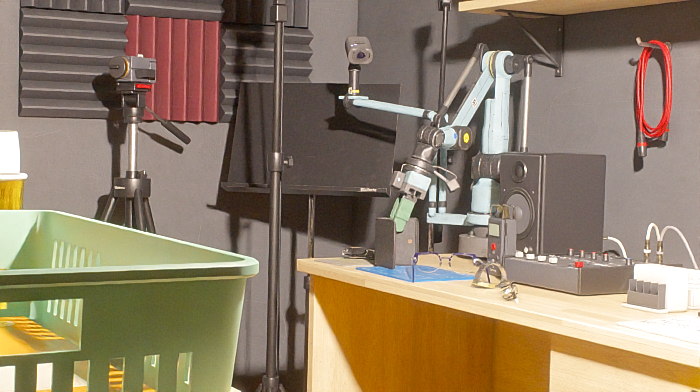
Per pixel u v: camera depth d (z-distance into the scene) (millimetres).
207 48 3458
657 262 2299
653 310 1977
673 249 2550
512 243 2434
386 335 2798
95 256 649
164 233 3444
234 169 3337
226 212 3540
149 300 453
